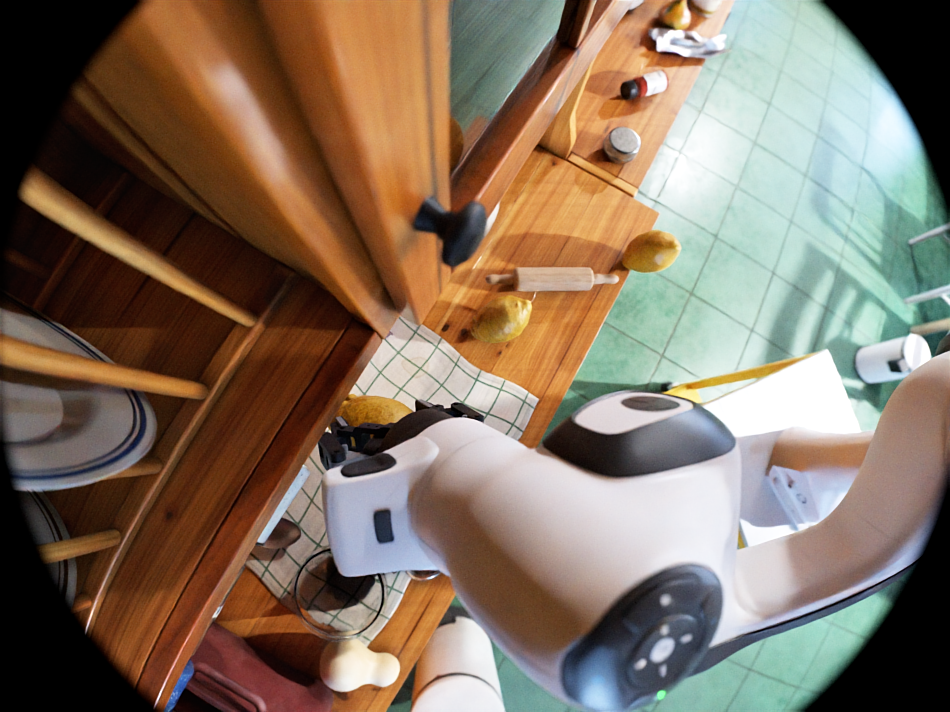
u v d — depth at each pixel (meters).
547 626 0.140
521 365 0.737
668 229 1.811
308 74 0.089
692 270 1.780
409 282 0.220
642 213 0.810
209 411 0.268
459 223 0.167
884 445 0.247
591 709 0.140
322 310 0.288
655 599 0.134
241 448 0.267
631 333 1.707
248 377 0.276
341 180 0.135
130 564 0.247
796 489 0.789
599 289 0.774
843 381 1.727
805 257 1.834
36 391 0.202
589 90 0.863
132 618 0.239
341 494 0.230
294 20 0.074
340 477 0.235
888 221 1.922
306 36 0.077
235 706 0.457
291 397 0.276
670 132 1.917
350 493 0.231
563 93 0.323
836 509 0.270
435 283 0.276
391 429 0.317
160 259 0.173
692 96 1.974
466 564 0.181
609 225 0.801
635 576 0.136
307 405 0.275
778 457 0.818
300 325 0.285
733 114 1.970
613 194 0.815
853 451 0.653
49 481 0.135
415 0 0.092
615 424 0.214
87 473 0.156
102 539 0.223
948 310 1.854
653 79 0.829
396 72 0.104
